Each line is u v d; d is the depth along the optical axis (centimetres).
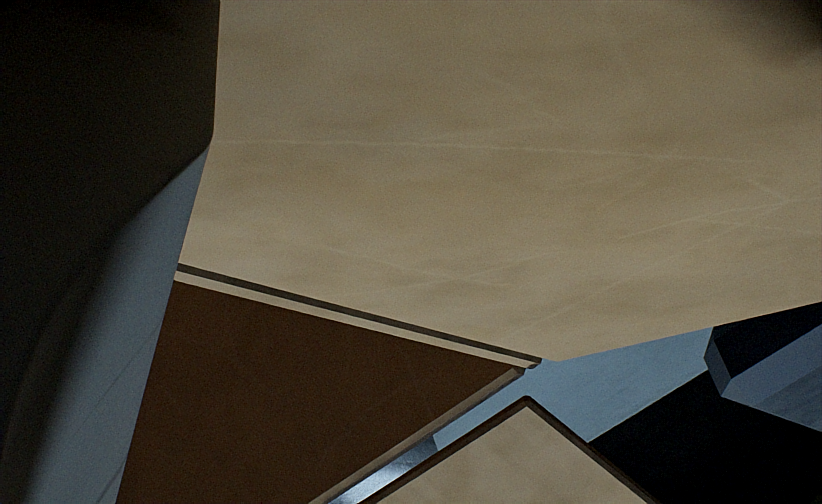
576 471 28.4
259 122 15.7
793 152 17.4
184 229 10.7
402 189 17.9
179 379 32.9
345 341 30.1
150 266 10.2
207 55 11.2
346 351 30.0
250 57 14.2
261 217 18.7
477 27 13.8
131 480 33.3
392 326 24.3
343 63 14.4
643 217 19.4
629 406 68.8
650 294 23.1
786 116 16.3
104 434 11.3
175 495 32.3
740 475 358.3
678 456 330.0
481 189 18.1
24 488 9.4
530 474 28.5
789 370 44.0
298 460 30.3
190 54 11.2
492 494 28.9
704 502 367.5
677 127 16.5
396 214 18.8
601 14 13.7
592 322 24.5
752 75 15.2
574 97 15.5
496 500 29.0
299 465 30.2
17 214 8.8
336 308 23.2
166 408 33.0
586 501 28.9
